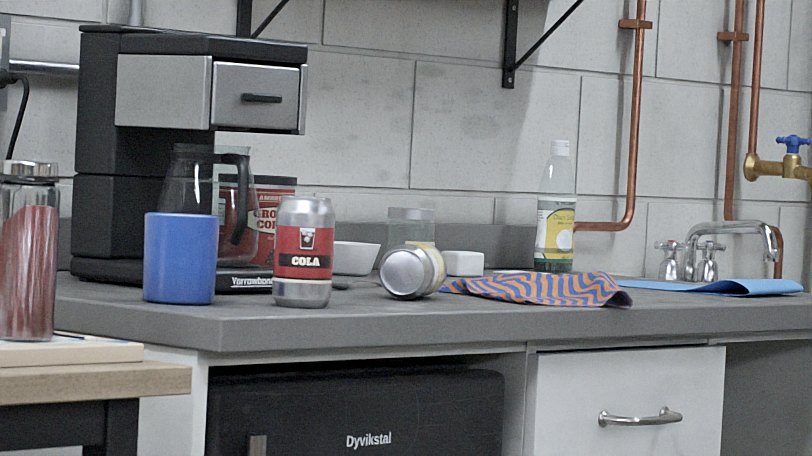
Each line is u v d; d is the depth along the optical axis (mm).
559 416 2838
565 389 2844
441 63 3568
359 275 3249
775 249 3863
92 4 3053
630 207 3887
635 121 3882
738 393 3495
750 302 3128
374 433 2636
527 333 2748
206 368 2424
